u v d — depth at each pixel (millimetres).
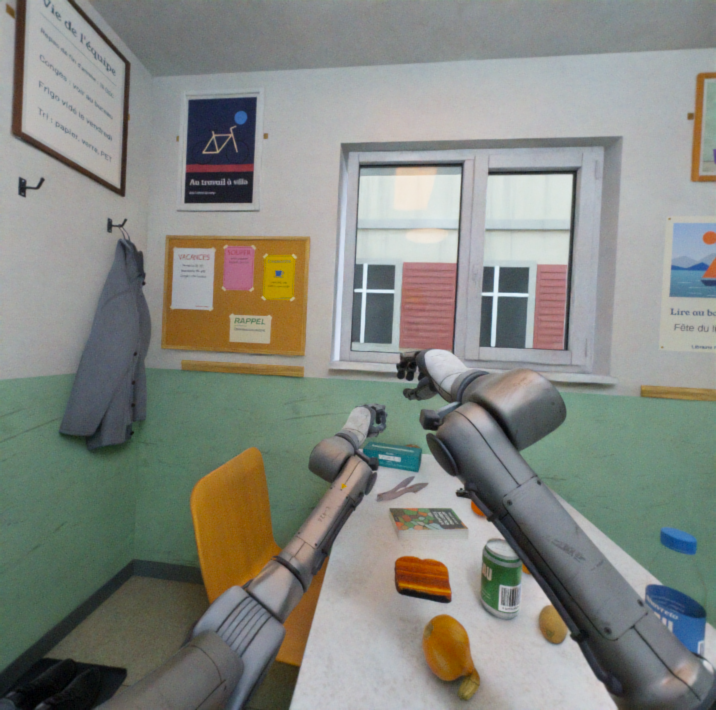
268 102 1544
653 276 1358
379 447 1315
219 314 1567
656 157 1354
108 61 1347
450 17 1255
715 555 1336
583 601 255
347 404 1507
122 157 1434
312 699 429
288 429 1540
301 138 1527
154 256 1615
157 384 1616
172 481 1609
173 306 1591
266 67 1523
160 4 1256
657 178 1354
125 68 1430
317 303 1522
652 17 1220
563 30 1285
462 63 1442
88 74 1263
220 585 865
